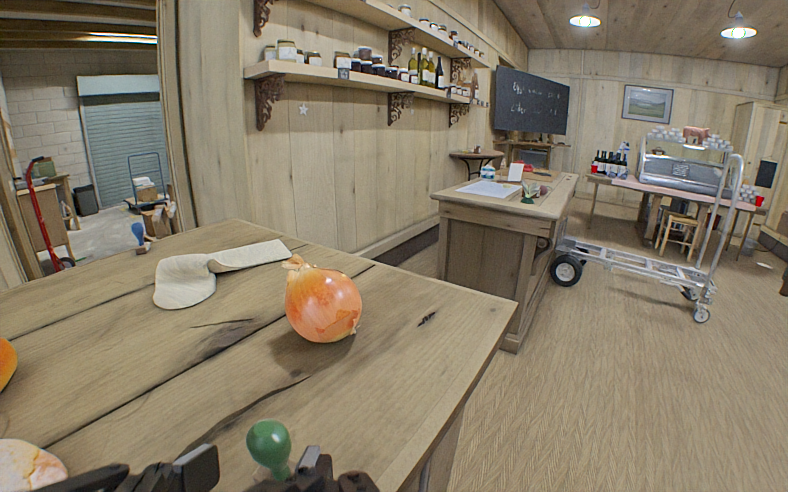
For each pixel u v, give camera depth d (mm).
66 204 4092
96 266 470
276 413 233
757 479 723
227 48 1209
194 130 1625
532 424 1171
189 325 336
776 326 1571
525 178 2211
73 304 347
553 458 1006
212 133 1502
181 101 1644
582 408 1221
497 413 1243
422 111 2561
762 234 3308
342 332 303
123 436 185
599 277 2454
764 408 1001
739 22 2044
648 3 2615
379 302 407
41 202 1950
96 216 4202
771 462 762
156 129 5184
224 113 1384
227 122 1387
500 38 3843
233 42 1173
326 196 1867
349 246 2148
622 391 1282
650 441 998
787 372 1168
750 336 1518
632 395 1249
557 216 1283
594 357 1537
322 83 1591
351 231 2133
